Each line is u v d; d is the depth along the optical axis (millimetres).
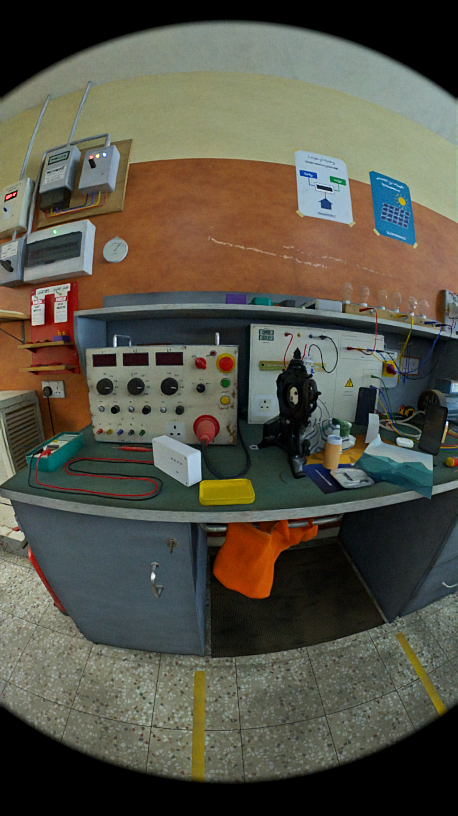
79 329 745
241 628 767
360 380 916
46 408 1049
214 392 670
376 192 868
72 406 1055
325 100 707
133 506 411
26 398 940
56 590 500
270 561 493
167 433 690
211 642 700
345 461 602
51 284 912
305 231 924
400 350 1049
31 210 762
